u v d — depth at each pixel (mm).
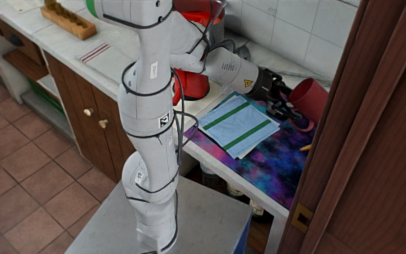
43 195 2123
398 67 504
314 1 1318
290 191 1149
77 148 2328
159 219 917
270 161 1217
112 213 1115
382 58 512
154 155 731
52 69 1718
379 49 521
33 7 1736
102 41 1570
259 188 1154
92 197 2116
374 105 560
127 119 671
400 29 476
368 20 509
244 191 1173
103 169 2075
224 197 1152
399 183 629
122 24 539
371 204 698
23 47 1808
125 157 1742
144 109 644
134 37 1617
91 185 2164
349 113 614
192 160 1675
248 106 1365
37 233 1984
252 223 1554
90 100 1629
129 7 509
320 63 1444
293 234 936
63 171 2222
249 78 895
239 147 1247
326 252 884
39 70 2210
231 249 1051
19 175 2203
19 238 1968
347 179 685
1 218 2037
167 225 958
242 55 1524
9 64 2349
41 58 1769
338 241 829
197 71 856
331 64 1414
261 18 1510
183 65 834
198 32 791
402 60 496
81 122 1872
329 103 637
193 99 1381
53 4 1641
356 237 781
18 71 2416
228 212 1121
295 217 887
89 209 2069
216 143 1259
